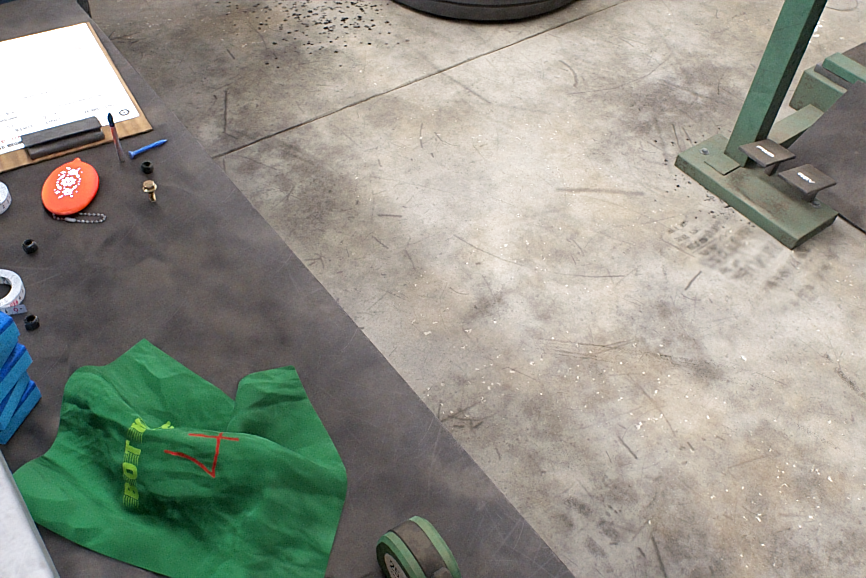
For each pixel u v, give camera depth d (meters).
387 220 2.340
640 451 1.880
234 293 0.990
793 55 2.227
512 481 1.812
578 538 1.731
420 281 2.191
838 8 3.287
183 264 1.017
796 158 2.552
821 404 1.994
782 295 2.228
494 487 0.837
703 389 2.005
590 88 2.826
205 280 1.001
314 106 2.676
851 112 2.540
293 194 2.391
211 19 2.988
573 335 2.096
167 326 0.951
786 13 2.180
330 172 2.464
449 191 2.436
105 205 1.078
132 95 1.234
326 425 0.875
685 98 2.817
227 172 2.439
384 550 0.732
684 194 2.483
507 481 1.811
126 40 2.870
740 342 2.110
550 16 3.128
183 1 3.060
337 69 2.821
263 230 1.063
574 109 2.741
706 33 3.107
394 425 0.879
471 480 0.841
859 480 1.860
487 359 2.031
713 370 2.046
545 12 3.109
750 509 1.797
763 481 1.845
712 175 2.479
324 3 3.103
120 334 0.940
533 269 2.243
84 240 1.035
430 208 2.383
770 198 2.423
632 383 2.006
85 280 0.991
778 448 1.905
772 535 1.759
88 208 1.073
